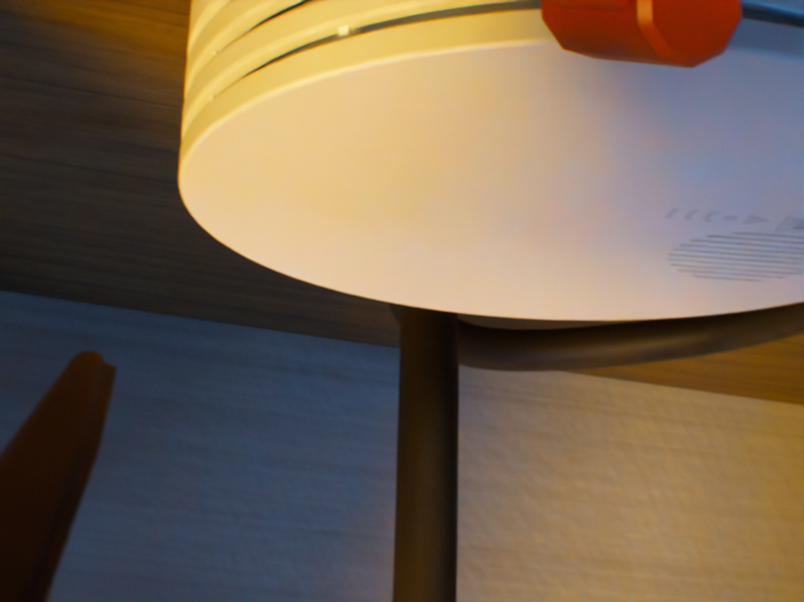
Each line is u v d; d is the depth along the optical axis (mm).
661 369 564
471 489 591
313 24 250
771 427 641
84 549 538
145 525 547
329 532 569
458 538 586
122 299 511
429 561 335
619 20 184
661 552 612
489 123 260
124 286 500
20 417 540
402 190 286
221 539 555
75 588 534
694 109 253
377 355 590
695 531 619
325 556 567
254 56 258
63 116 389
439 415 353
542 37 235
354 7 246
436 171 278
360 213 296
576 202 289
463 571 583
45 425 132
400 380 362
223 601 551
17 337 546
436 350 363
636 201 287
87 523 540
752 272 318
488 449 597
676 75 242
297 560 563
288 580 560
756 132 260
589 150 268
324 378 581
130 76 369
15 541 118
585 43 193
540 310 343
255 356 574
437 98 252
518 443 602
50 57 361
